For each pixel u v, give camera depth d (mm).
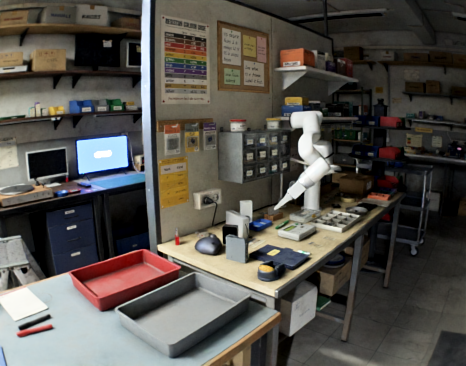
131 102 3317
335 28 5195
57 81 2785
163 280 1217
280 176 2108
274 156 1877
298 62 1952
